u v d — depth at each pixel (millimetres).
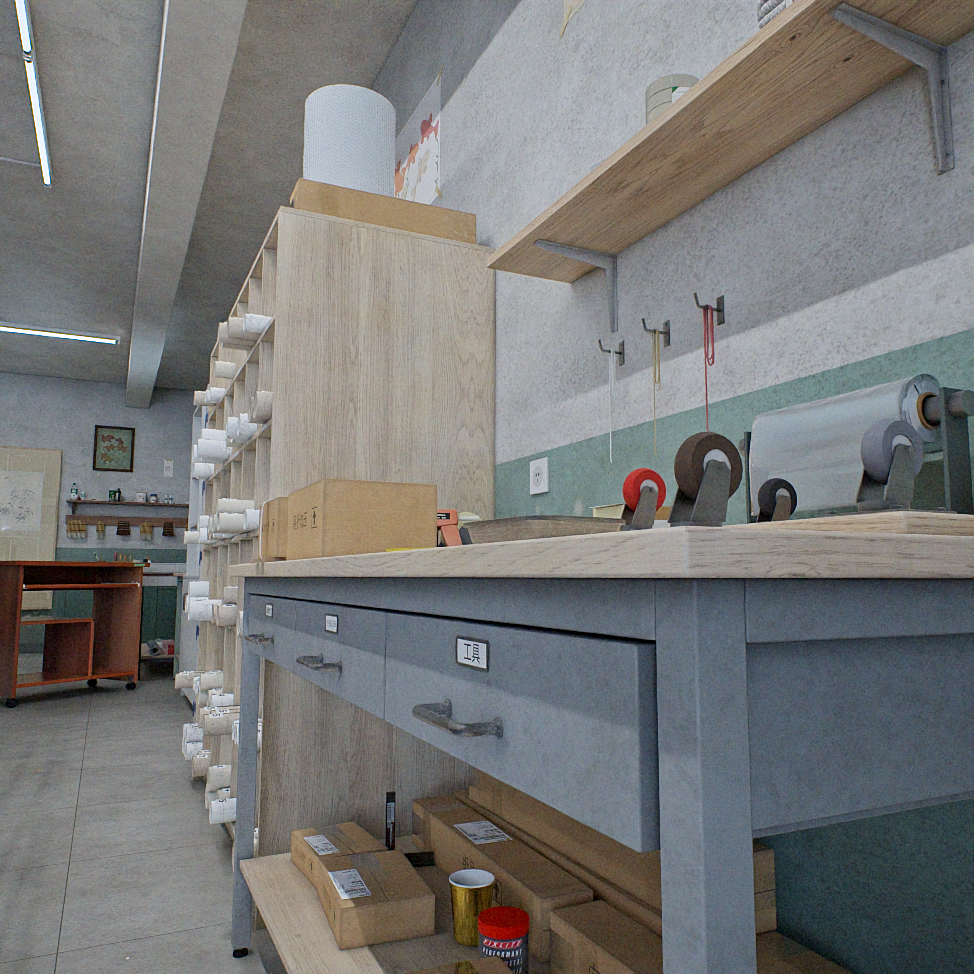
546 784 538
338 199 2098
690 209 1487
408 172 3000
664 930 424
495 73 2323
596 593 500
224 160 4157
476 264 2227
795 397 1231
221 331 2225
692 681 414
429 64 2850
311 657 1099
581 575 462
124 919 1860
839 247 1172
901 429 576
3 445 8396
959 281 1001
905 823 1028
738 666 424
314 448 1976
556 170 1961
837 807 497
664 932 424
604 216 1519
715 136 1243
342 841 1623
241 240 5146
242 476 2371
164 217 4237
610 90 1757
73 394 8732
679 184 1395
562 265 1758
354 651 966
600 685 486
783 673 489
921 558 451
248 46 3262
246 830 1703
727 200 1396
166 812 2703
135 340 6448
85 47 3270
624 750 461
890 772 520
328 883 1393
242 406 2632
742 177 1365
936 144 1023
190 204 4088
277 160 4156
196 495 5512
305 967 1222
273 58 3338
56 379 8675
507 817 1623
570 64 1925
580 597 516
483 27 2421
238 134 3912
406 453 2080
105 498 8767
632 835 450
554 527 649
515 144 2178
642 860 1230
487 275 2239
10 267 5603
